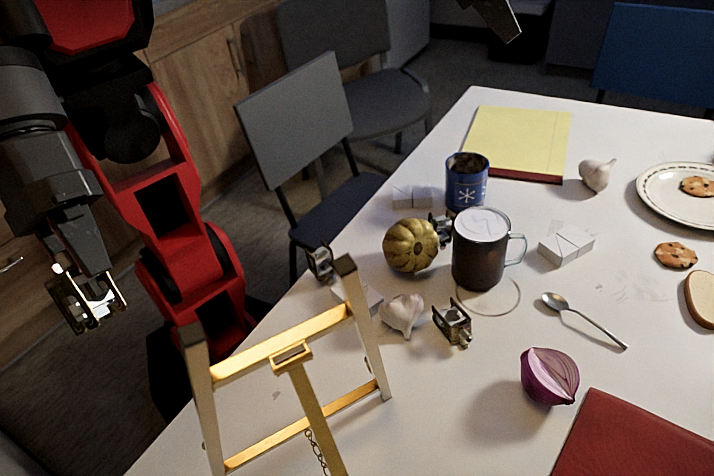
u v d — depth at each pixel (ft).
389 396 2.057
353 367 2.236
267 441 1.722
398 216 3.024
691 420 1.898
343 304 1.154
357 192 4.817
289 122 4.155
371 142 8.390
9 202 1.341
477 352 2.228
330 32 6.514
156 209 3.010
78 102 2.267
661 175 3.007
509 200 3.029
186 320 3.411
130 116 2.495
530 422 1.957
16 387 5.282
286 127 4.141
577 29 8.755
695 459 1.765
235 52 6.753
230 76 6.805
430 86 9.797
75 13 1.950
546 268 2.572
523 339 2.255
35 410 5.038
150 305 6.002
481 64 10.341
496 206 2.999
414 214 3.022
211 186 7.416
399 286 2.583
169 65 5.907
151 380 4.511
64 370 5.388
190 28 6.007
